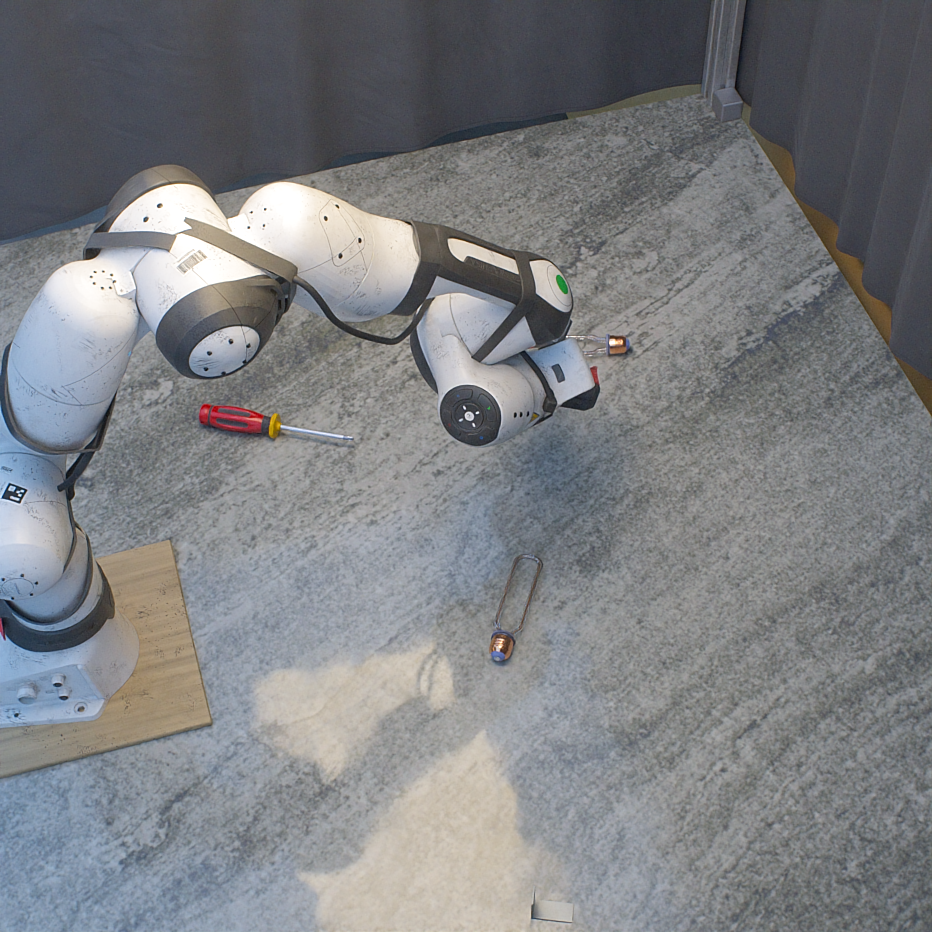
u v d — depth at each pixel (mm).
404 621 1866
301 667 1830
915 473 1984
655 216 2284
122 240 1384
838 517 1945
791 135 2343
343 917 1640
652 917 1632
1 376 1438
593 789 1726
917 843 1673
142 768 1752
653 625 1855
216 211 1411
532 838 1692
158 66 2139
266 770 1749
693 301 2177
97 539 1949
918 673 1805
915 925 1615
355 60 2243
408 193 2325
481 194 2320
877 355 2109
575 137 2397
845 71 2076
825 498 1963
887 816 1694
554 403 1737
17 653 1725
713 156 2364
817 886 1647
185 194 1402
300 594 1893
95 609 1708
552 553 1922
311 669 1828
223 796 1730
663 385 2083
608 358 2115
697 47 2415
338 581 1903
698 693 1797
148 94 2178
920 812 1696
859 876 1652
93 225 2302
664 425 2041
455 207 2304
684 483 1983
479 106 2387
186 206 1390
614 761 1746
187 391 2096
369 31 2206
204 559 1927
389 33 2208
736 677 1809
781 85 2291
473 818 1708
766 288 2190
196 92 2186
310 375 2108
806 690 1795
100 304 1361
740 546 1921
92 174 2273
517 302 1607
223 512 1971
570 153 2374
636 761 1746
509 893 1653
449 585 1896
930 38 1826
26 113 2130
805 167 2251
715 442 2022
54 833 1704
